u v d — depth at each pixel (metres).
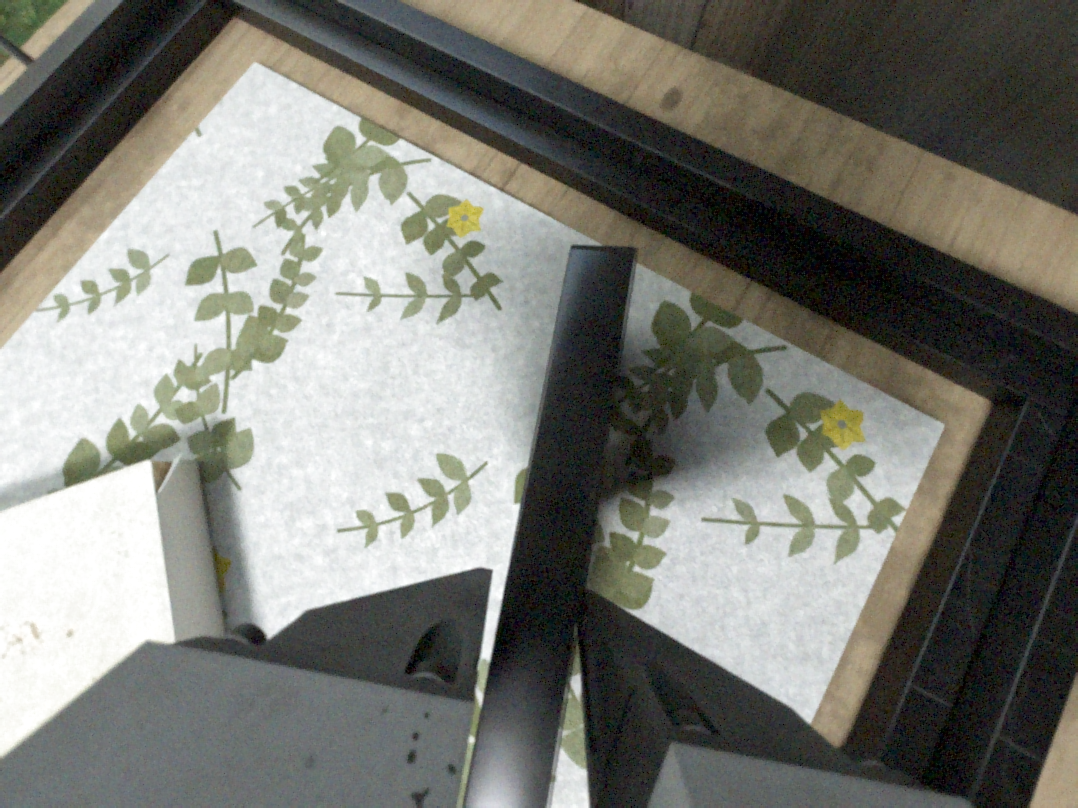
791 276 0.150
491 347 0.160
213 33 0.202
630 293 0.097
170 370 0.165
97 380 0.166
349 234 0.174
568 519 0.088
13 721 0.123
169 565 0.132
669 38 0.692
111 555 0.132
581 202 0.175
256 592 0.146
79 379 0.166
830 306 0.151
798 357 0.153
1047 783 0.125
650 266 0.167
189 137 0.189
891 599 0.138
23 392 0.166
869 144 0.173
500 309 0.163
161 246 0.177
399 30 0.169
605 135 0.157
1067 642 0.112
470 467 0.151
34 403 0.165
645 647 0.082
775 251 0.153
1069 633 0.112
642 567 0.141
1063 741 0.127
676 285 0.162
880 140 0.174
